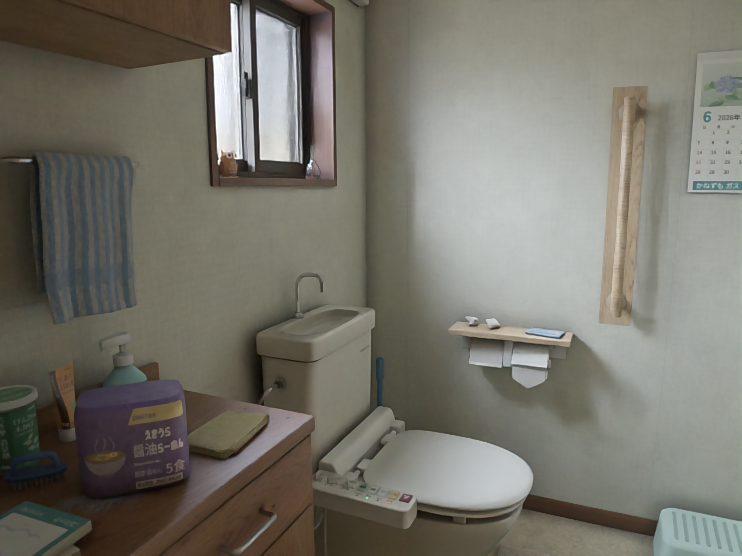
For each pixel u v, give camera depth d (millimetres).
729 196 1601
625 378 1811
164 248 1165
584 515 1937
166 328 1185
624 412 1829
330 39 1761
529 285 1897
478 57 1843
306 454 983
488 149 1880
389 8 1944
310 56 1801
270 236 1529
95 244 909
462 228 1964
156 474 739
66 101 927
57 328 942
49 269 836
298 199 1652
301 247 1688
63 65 915
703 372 1707
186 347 1247
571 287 1838
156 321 1157
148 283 1130
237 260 1400
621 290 1713
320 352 1408
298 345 1388
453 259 1997
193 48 895
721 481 1733
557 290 1859
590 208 1772
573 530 1892
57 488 748
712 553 1541
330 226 1853
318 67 1795
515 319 1937
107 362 1046
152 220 1128
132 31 788
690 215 1653
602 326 1816
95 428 699
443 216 1987
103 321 1031
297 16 1738
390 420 1746
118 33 797
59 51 890
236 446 861
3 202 839
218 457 841
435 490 1359
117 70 1019
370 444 1597
